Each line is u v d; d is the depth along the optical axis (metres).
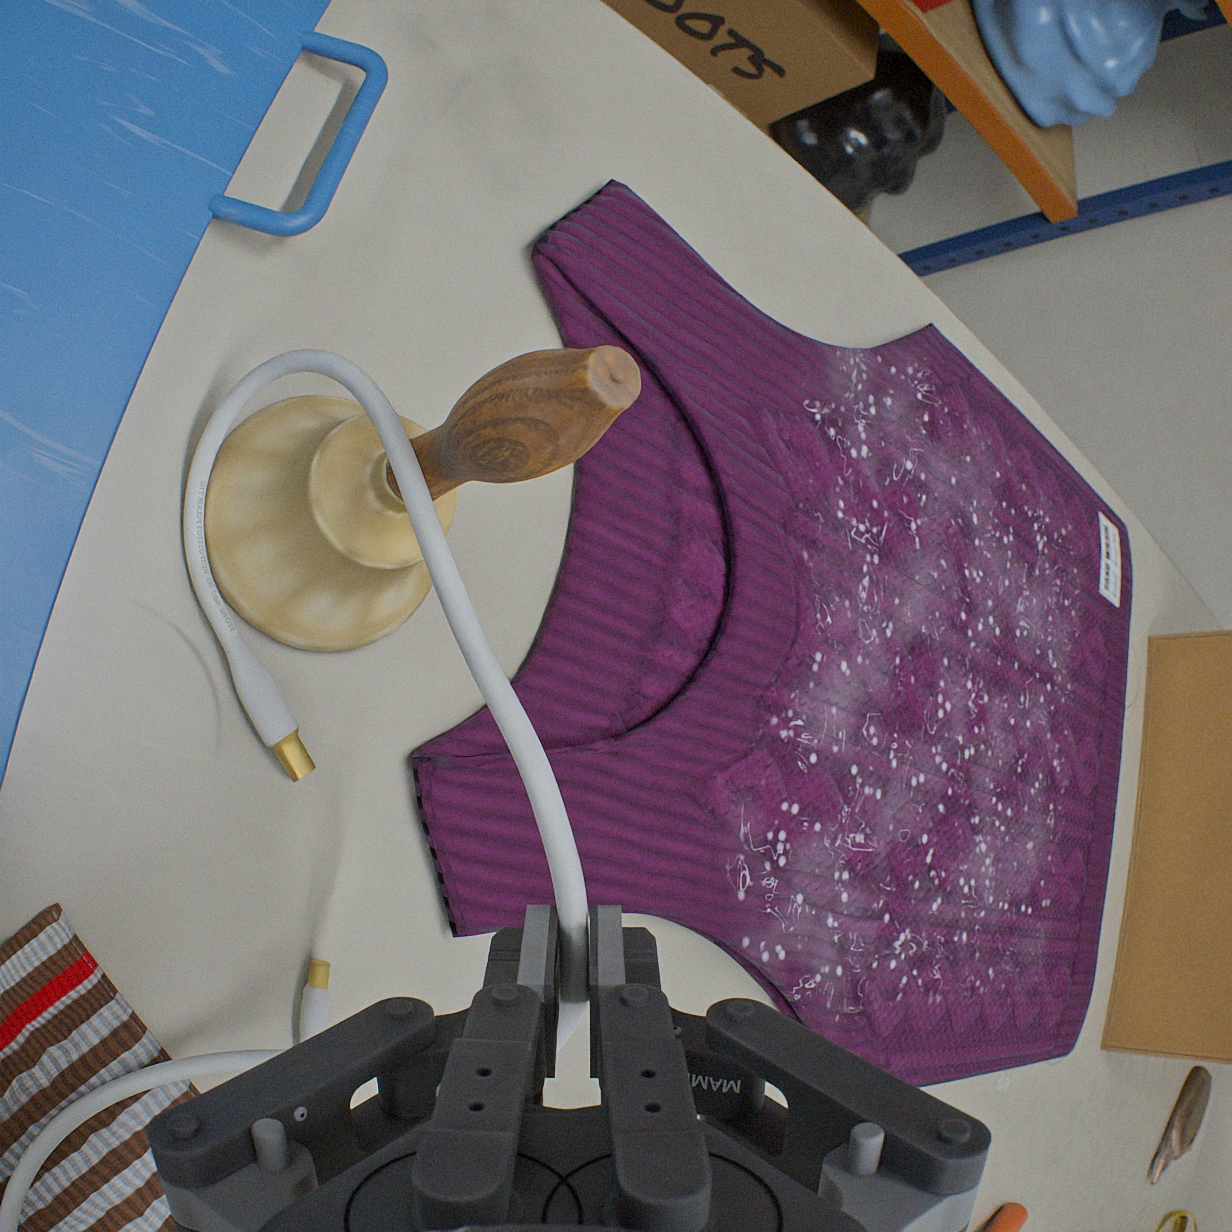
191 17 0.293
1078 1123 0.687
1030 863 0.597
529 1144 0.140
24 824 0.262
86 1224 0.251
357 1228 0.119
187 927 0.292
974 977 0.547
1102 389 1.432
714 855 0.417
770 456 0.456
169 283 0.291
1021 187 1.674
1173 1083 0.844
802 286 0.507
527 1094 0.154
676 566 0.425
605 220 0.406
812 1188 0.153
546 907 0.218
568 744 0.383
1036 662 0.612
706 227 0.464
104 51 0.273
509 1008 0.176
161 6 0.286
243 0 0.306
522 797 0.358
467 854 0.347
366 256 0.348
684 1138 0.129
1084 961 0.649
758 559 0.444
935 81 1.274
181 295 0.303
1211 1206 0.908
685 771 0.409
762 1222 0.122
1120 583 0.713
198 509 0.298
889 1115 0.142
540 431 0.206
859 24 1.339
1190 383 1.313
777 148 0.507
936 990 0.520
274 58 0.314
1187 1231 0.915
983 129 1.336
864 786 0.485
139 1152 0.267
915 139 1.542
